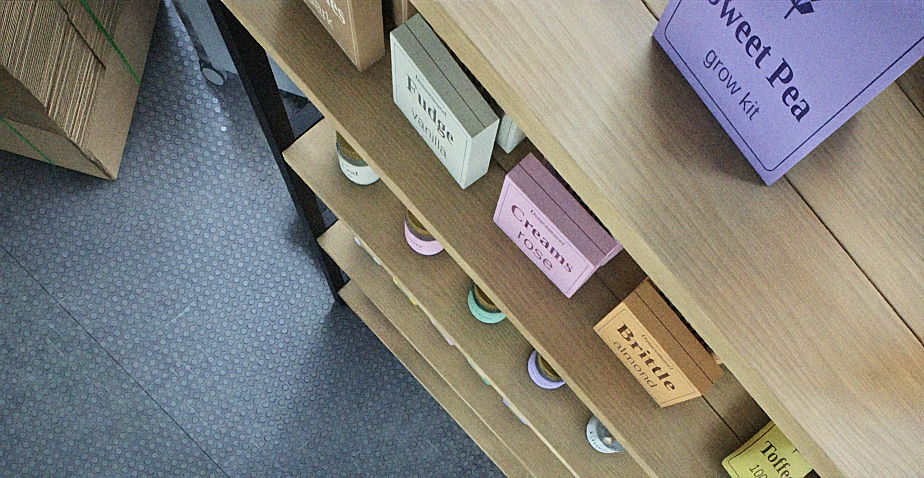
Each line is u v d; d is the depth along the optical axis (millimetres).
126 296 1713
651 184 377
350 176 938
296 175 1034
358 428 1801
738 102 362
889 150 402
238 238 1759
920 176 405
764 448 674
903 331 401
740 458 679
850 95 308
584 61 372
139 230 1720
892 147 402
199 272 1742
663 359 602
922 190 405
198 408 1736
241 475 1751
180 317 1733
